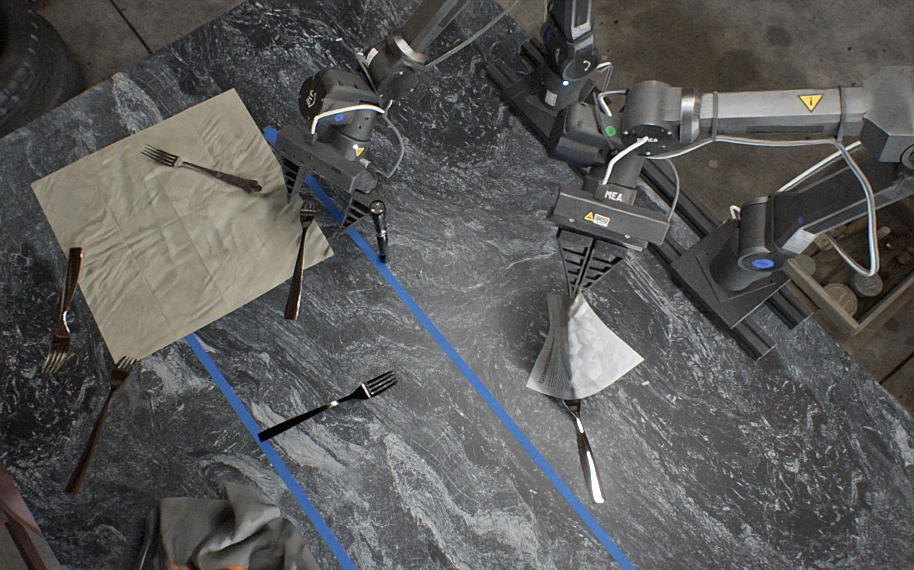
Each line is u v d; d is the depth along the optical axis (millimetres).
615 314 1132
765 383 1098
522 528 1018
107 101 1252
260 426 1061
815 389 1096
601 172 871
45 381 1079
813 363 1110
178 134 1231
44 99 2128
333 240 1168
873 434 1074
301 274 1141
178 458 1043
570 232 895
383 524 1017
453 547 1008
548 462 1051
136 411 1066
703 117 779
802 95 755
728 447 1063
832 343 1122
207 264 1148
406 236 1173
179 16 2434
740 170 2266
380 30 1315
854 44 2445
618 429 1069
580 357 971
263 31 1310
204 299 1128
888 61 2423
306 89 992
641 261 1165
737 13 2482
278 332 1112
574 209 822
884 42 2450
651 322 1129
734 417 1079
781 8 2493
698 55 2417
